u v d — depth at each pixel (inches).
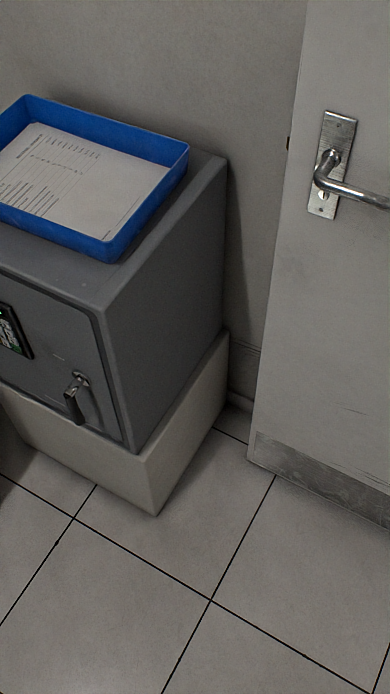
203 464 63.71
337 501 59.64
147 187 38.04
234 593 56.22
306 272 37.07
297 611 55.19
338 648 53.33
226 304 54.07
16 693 51.84
